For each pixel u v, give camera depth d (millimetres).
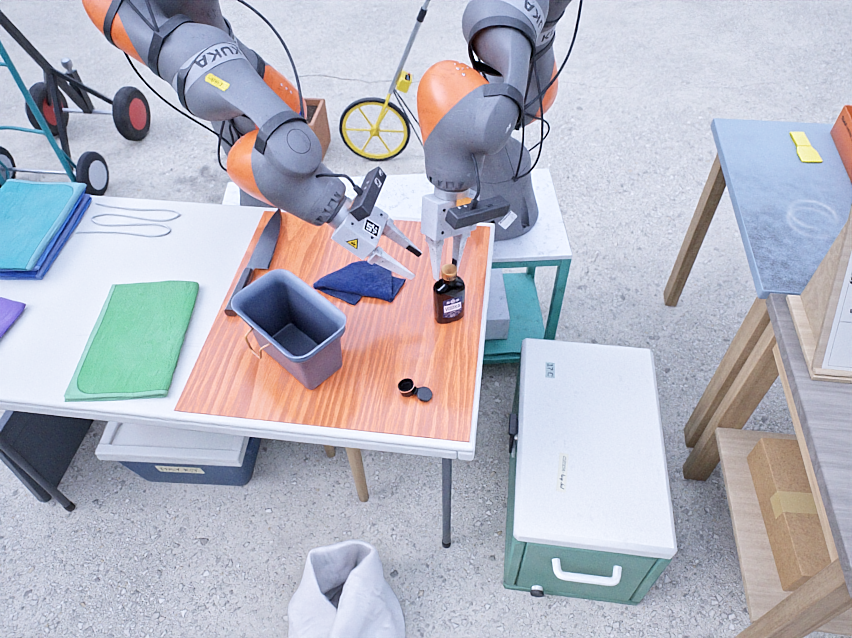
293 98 1444
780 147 1718
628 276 2408
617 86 3290
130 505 1860
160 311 1349
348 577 1521
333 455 1936
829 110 3097
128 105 2921
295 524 1810
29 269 1388
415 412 1177
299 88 1143
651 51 3518
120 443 1741
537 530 1397
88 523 1827
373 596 1513
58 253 1489
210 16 1184
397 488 1873
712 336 2211
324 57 3569
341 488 1877
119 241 1510
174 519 1828
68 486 1904
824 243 1473
